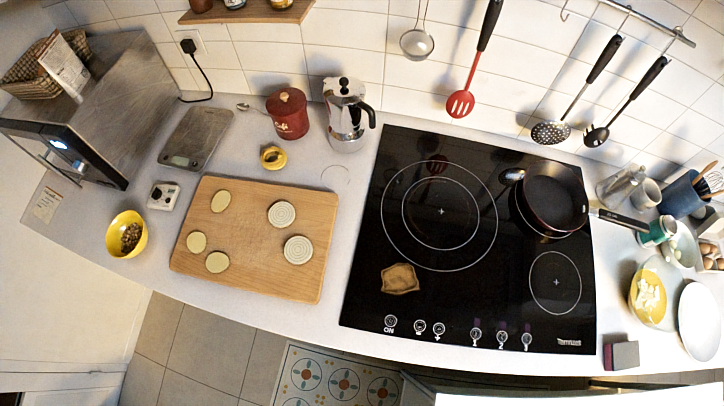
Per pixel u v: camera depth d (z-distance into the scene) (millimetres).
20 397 588
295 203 659
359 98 600
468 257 624
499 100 679
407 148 750
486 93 671
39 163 694
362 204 684
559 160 754
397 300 583
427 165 728
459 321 562
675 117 523
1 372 526
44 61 390
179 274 598
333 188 702
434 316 568
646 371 485
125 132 636
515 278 601
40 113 479
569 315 559
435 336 550
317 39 633
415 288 593
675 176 693
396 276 605
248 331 1354
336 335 555
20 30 503
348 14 561
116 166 627
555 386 1215
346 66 693
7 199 585
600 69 452
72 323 873
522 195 685
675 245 601
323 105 822
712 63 367
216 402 1181
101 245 618
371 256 624
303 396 1221
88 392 918
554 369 512
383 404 1212
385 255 625
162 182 705
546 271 607
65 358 816
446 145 758
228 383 1230
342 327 562
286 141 763
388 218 664
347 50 648
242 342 1328
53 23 604
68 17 588
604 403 563
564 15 440
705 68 385
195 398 1179
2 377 526
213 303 573
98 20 607
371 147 756
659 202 627
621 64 478
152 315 1354
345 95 595
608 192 663
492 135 785
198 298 576
